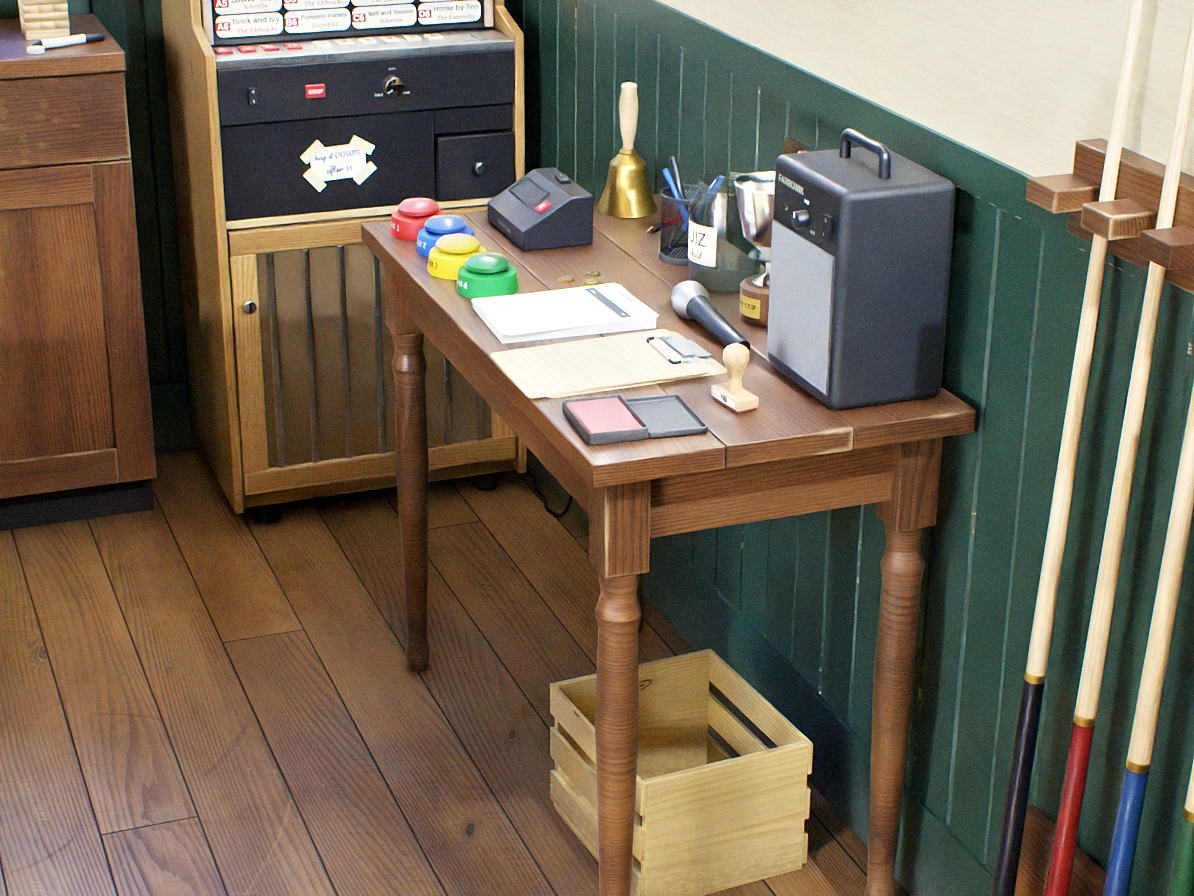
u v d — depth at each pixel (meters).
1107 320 2.248
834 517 2.946
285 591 3.700
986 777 2.633
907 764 2.833
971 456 2.560
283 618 3.605
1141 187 2.098
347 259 3.811
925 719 2.766
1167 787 2.258
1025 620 2.491
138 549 3.854
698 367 2.585
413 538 3.334
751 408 2.478
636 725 2.526
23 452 3.823
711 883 2.858
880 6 2.625
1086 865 2.405
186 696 3.352
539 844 2.970
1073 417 2.221
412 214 3.100
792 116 2.904
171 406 4.241
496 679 3.412
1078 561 2.365
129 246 3.746
